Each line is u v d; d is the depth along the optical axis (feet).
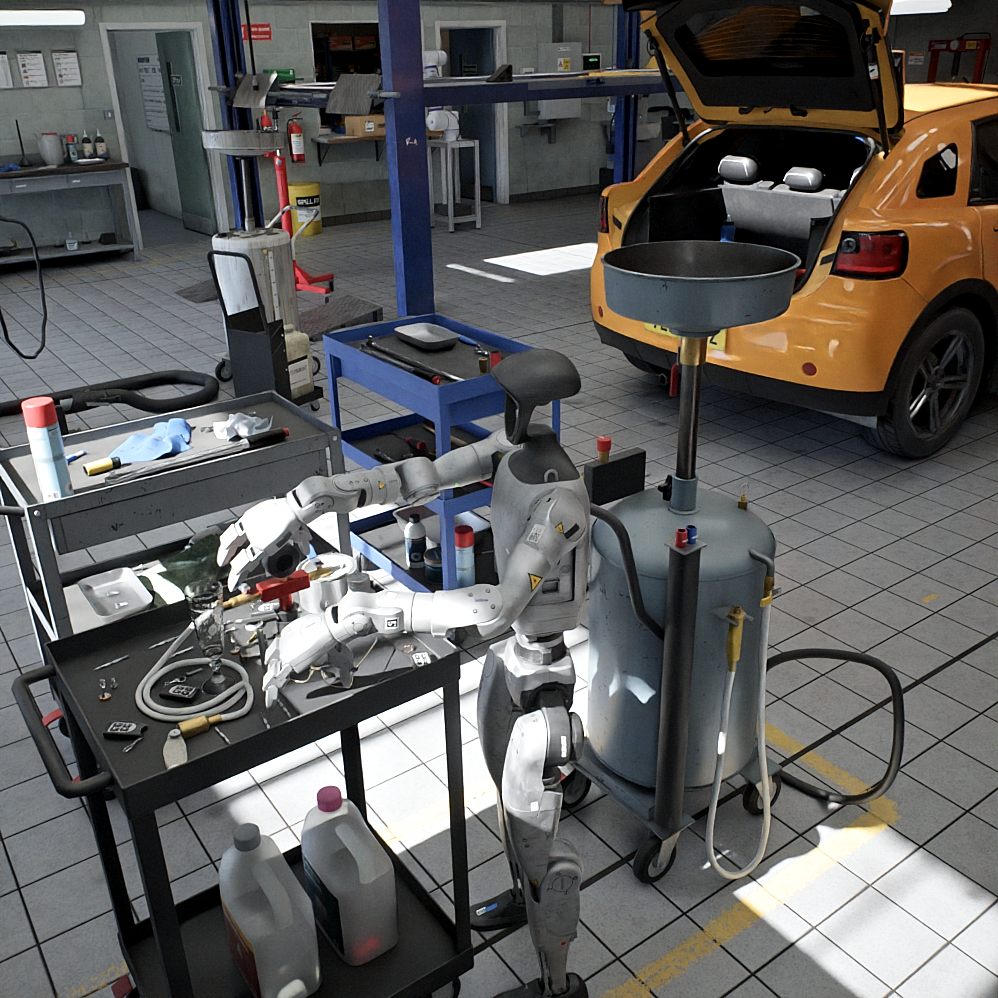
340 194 36.162
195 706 5.016
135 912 7.244
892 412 13.786
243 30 32.294
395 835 7.895
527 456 5.221
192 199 35.129
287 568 5.586
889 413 13.809
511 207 39.638
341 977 6.138
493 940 6.936
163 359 20.653
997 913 7.038
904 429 14.003
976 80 38.612
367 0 34.220
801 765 8.534
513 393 4.916
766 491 13.794
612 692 7.131
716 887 7.319
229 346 16.485
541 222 35.984
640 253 6.731
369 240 33.362
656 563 6.538
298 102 24.350
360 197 36.665
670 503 7.013
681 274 6.853
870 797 7.707
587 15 39.874
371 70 45.537
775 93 14.694
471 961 6.187
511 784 5.545
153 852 4.527
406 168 20.513
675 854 7.382
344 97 21.306
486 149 40.232
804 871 7.440
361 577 5.643
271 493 8.135
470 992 6.552
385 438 11.487
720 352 14.500
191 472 7.646
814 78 13.920
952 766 8.476
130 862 7.692
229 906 5.901
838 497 13.553
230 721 4.965
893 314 12.980
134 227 30.537
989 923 6.960
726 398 17.485
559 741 5.432
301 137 34.061
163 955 4.757
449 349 10.639
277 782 8.501
